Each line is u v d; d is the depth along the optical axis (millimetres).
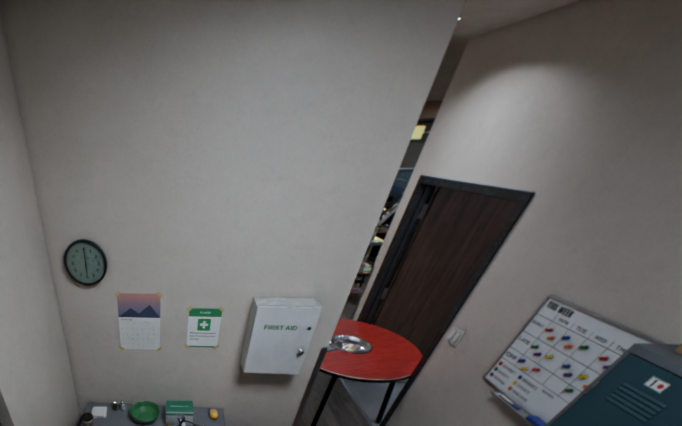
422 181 2733
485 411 2101
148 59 1357
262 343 1982
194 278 1918
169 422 2357
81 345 2302
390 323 3504
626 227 1477
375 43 1264
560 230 1734
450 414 2364
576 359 1629
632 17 1491
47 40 1352
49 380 2025
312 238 1719
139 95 1431
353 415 3514
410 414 2761
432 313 3378
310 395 3803
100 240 1836
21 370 1647
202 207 1680
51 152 1597
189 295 1987
